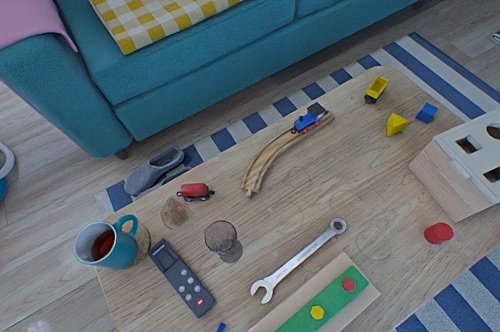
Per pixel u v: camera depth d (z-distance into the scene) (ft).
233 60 3.402
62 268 3.332
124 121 3.258
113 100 3.010
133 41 2.710
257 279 1.816
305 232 1.930
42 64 2.305
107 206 3.637
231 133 4.010
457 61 4.324
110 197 3.692
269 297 1.740
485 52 4.365
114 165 3.927
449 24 4.697
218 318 1.731
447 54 4.402
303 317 1.508
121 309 1.794
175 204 2.065
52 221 3.614
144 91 3.132
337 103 2.404
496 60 4.277
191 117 4.209
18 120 4.432
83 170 3.927
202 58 3.156
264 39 3.440
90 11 3.178
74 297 3.177
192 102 3.587
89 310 3.104
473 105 3.927
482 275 2.965
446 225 1.755
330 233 1.892
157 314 1.766
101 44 2.900
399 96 2.390
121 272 1.898
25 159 4.082
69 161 4.012
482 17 4.716
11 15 2.305
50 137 4.231
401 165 2.102
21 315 3.130
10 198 3.811
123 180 3.793
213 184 2.144
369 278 1.771
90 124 2.998
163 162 3.819
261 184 2.115
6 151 4.057
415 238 1.860
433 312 2.846
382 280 1.761
